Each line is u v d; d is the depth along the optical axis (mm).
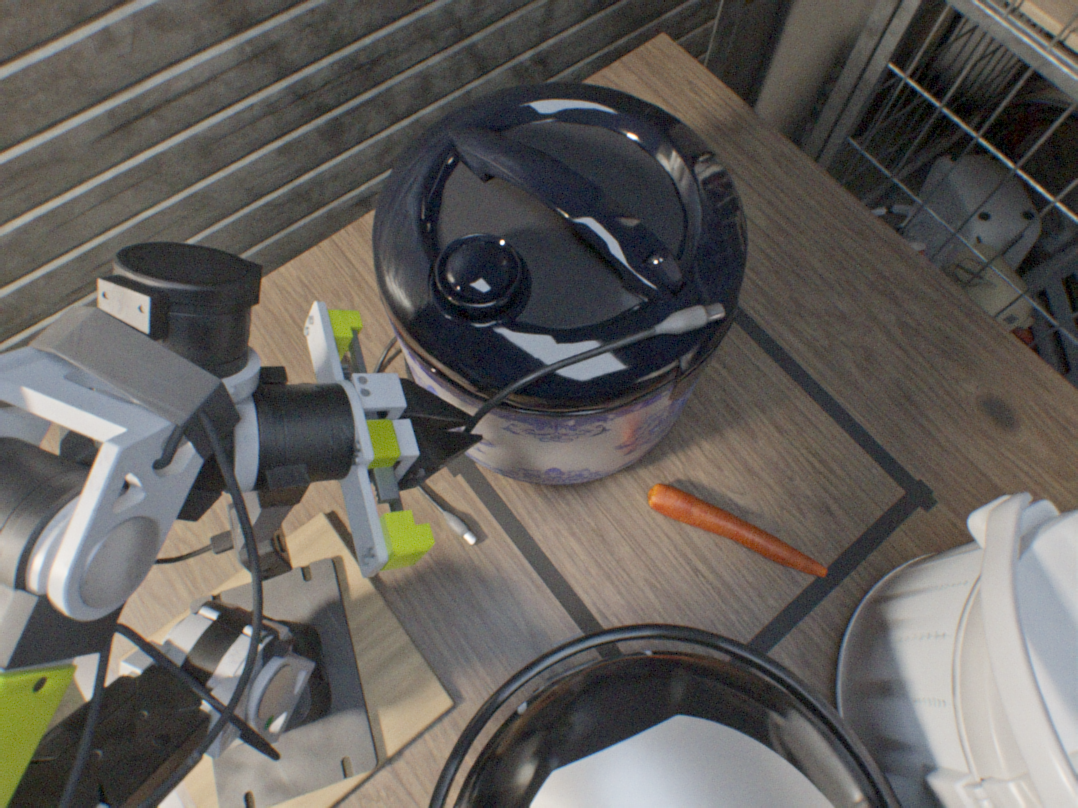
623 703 381
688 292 448
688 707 380
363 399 385
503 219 481
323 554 632
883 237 770
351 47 842
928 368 712
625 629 453
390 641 605
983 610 380
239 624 463
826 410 695
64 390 272
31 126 681
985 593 387
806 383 705
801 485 667
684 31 1234
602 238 440
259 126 843
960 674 405
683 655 422
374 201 1077
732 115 833
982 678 386
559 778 363
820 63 1482
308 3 765
